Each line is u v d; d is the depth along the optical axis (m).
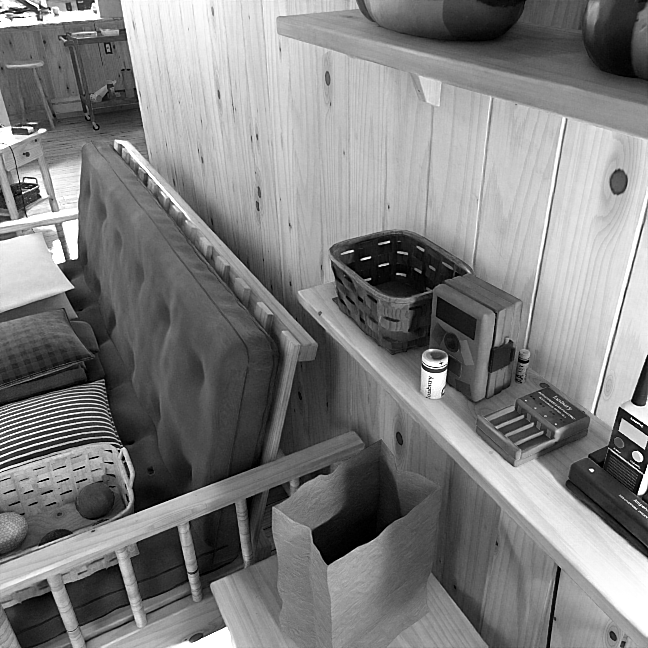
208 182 2.264
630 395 0.808
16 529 1.483
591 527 0.683
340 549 1.283
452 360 0.860
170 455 1.706
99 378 2.061
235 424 1.390
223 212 2.197
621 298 0.782
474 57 0.612
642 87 0.486
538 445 0.758
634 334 0.777
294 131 1.500
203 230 1.925
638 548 0.650
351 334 1.013
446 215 1.053
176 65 2.232
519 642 1.206
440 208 1.062
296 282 1.750
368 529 1.335
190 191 2.528
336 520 1.229
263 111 1.637
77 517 1.593
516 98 0.547
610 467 0.694
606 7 0.498
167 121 2.556
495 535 1.185
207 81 1.975
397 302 0.905
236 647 1.252
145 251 1.847
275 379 1.421
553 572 1.054
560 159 0.809
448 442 0.803
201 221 1.998
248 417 1.402
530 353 0.956
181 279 1.620
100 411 1.840
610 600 0.612
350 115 1.246
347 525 1.257
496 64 0.580
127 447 1.838
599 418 0.866
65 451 1.686
